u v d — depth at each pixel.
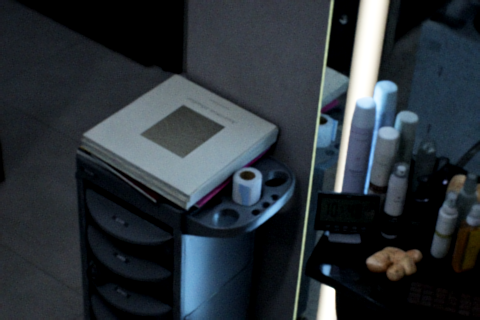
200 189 2.370
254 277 2.937
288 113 2.548
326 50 2.335
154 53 4.647
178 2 4.299
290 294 2.874
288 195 2.511
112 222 2.544
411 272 2.267
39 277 3.485
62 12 4.757
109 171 2.523
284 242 2.786
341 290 2.266
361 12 2.225
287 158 2.625
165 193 2.401
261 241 2.843
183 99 2.622
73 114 4.241
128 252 2.624
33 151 4.031
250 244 2.791
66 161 3.992
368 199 2.329
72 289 3.449
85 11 4.644
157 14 4.411
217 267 2.690
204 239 2.568
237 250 2.743
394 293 2.241
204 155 2.461
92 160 2.548
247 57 2.543
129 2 4.421
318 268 2.291
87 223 2.698
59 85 4.403
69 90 4.377
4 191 3.830
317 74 2.429
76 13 4.693
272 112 2.580
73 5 4.680
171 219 2.444
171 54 4.476
